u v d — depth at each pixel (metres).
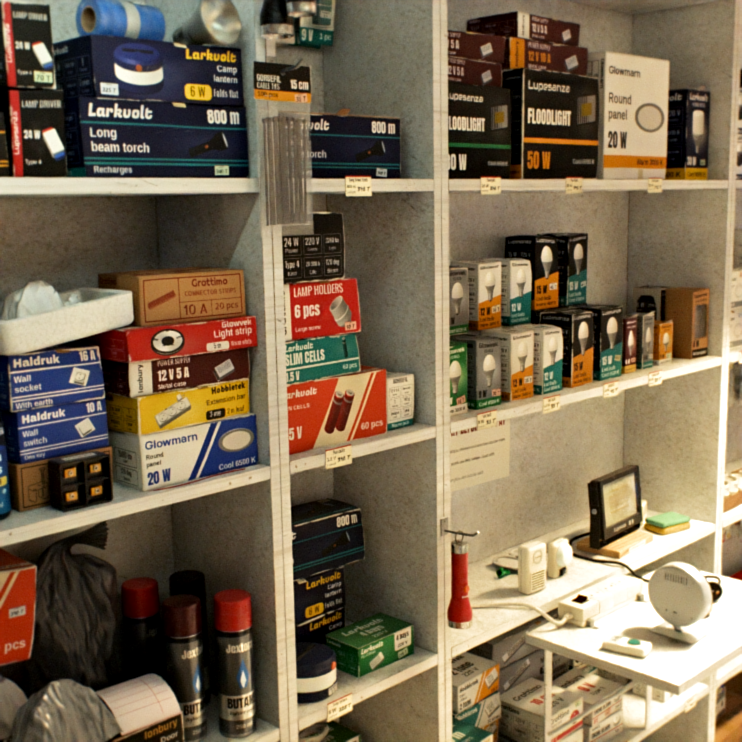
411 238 1.618
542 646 1.836
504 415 1.754
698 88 2.162
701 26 2.215
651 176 2.077
